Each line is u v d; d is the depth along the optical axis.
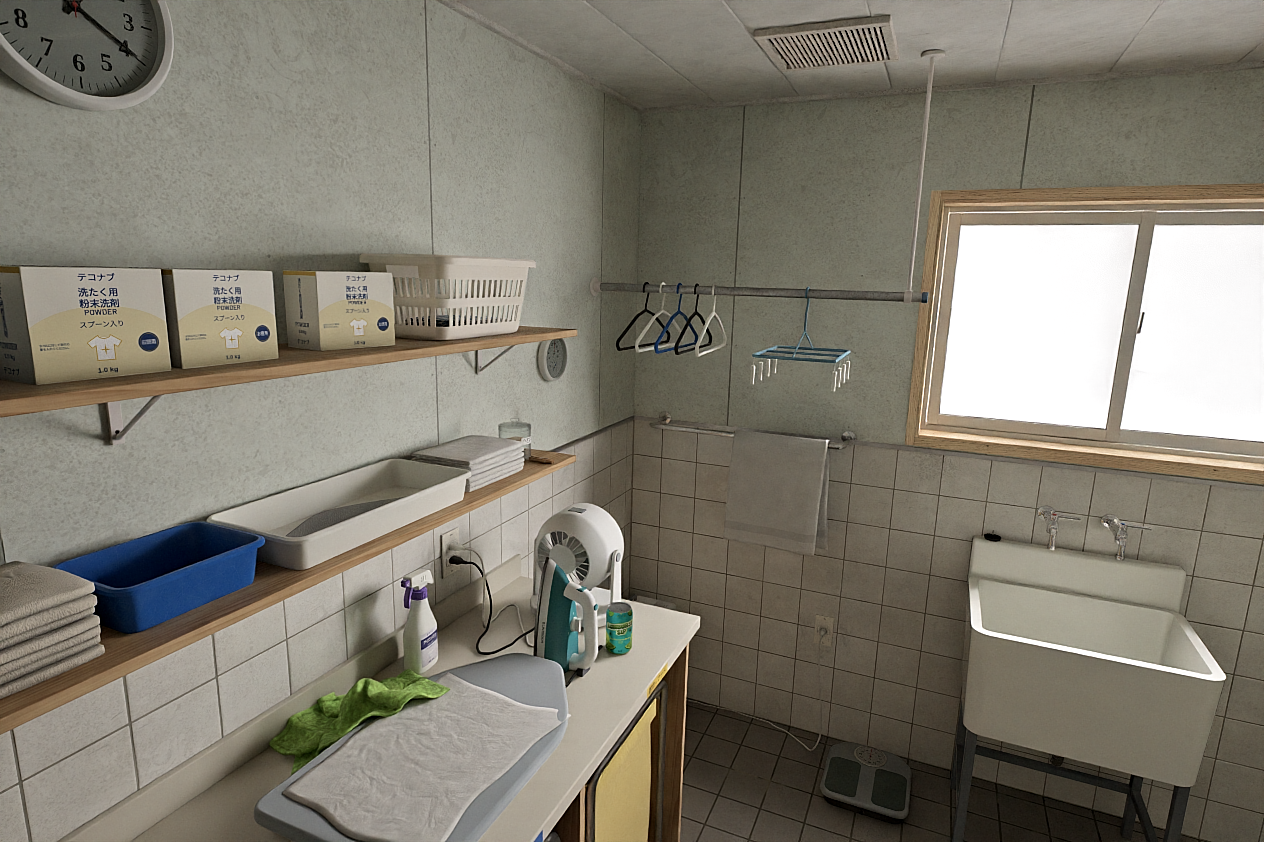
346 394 1.486
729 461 2.774
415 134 1.592
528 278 2.079
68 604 0.837
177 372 0.940
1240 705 2.218
